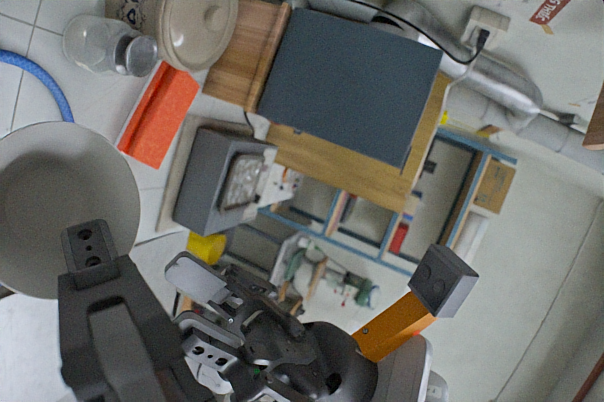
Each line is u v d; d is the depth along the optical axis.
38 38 0.299
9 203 0.142
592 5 0.411
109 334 0.063
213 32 0.410
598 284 2.167
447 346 2.503
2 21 0.260
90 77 0.385
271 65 0.602
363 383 0.246
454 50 0.700
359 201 2.581
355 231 2.609
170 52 0.360
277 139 0.982
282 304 2.658
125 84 0.447
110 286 0.085
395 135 0.549
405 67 0.534
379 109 0.551
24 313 0.496
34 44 0.298
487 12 0.568
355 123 0.563
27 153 0.128
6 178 0.129
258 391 0.170
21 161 0.132
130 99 0.468
